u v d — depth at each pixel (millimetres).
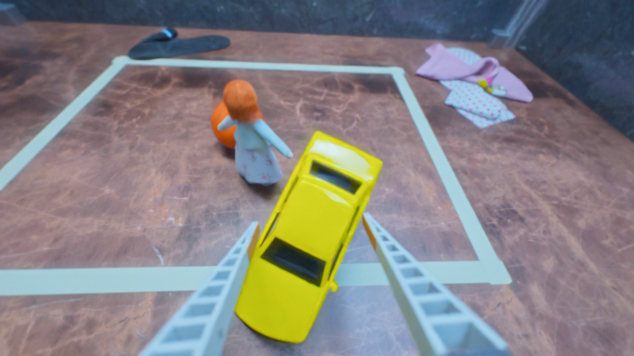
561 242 289
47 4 566
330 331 217
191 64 504
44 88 420
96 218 272
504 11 620
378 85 497
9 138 341
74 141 345
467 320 94
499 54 637
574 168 373
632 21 426
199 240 263
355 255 263
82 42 536
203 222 277
